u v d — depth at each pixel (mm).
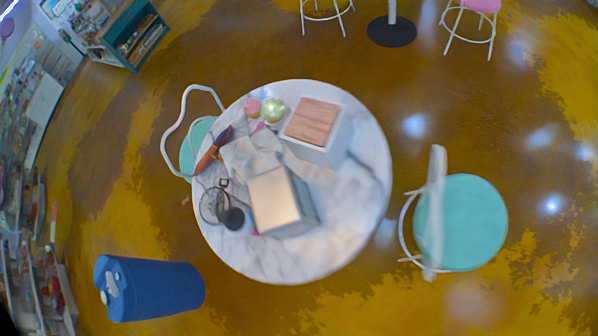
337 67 1731
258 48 1954
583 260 864
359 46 1809
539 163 1224
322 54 1812
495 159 1286
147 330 871
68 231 1249
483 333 827
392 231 1184
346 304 1021
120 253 1174
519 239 1045
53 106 2552
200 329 937
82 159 1712
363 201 563
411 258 890
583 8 1952
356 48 1802
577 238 946
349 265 1123
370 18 1962
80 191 1495
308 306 1028
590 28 1764
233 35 2117
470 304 930
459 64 1636
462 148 1347
